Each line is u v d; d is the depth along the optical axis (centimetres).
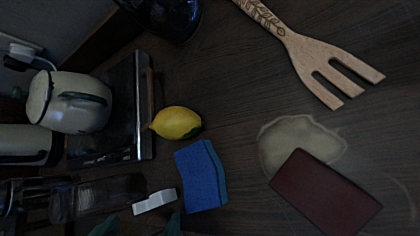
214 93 29.0
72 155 46.4
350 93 18.0
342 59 19.2
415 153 15.9
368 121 17.9
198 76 31.4
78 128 33.3
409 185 15.8
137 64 35.6
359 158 17.9
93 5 39.4
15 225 186.8
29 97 29.7
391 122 17.0
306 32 22.3
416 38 16.8
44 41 48.0
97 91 34.0
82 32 46.5
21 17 40.3
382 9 18.4
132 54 36.2
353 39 19.5
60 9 39.4
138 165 37.7
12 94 28.3
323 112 20.2
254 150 24.1
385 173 16.8
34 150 57.2
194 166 26.1
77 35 47.3
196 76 31.7
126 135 33.7
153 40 40.5
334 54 19.7
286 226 20.8
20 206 37.9
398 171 16.3
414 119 16.2
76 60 51.2
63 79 30.7
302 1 23.1
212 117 28.6
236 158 25.4
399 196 16.1
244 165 24.6
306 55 21.3
